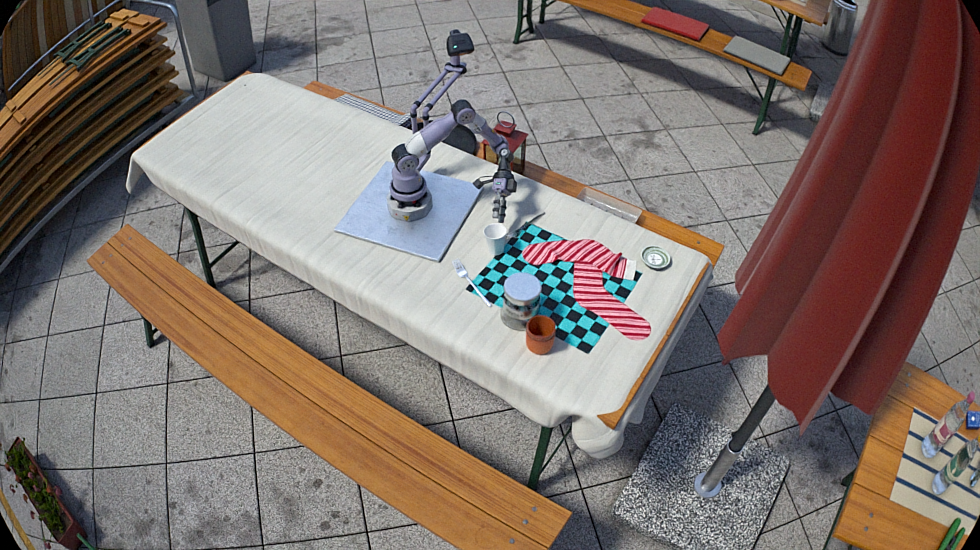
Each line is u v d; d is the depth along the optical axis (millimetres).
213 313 2290
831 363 1313
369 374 2694
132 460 2358
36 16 4203
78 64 2924
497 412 2599
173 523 2195
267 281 3017
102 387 2583
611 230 2164
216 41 3933
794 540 2179
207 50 4052
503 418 2570
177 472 2347
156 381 2626
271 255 2194
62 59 3013
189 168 2378
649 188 3475
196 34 3995
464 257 2083
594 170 3563
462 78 4163
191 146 2477
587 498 2343
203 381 2640
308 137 2494
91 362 2667
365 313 2053
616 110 3950
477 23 4686
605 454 1809
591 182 3496
